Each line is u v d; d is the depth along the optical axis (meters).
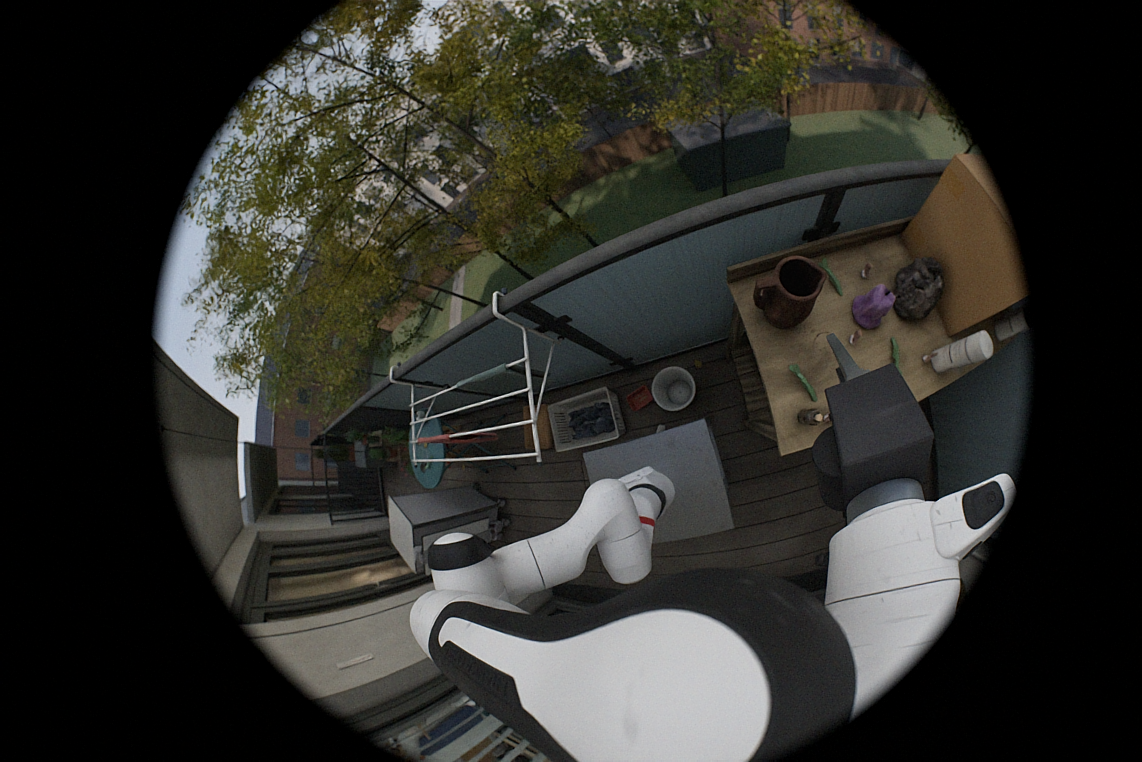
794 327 0.514
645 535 0.460
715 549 1.125
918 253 0.295
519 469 1.868
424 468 1.386
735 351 1.112
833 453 0.124
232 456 0.929
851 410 0.111
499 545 1.825
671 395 1.453
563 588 1.476
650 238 0.487
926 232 0.236
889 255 0.375
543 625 0.070
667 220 0.473
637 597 0.065
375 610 0.776
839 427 0.111
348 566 1.424
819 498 0.921
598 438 1.617
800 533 0.918
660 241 0.492
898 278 0.336
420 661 0.499
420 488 2.565
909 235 0.305
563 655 0.051
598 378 1.706
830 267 0.477
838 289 0.453
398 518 1.210
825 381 0.455
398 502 1.307
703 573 0.067
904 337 0.344
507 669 0.052
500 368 0.733
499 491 1.926
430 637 0.089
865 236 0.393
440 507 1.466
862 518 0.079
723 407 1.304
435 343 0.802
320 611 0.600
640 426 1.509
